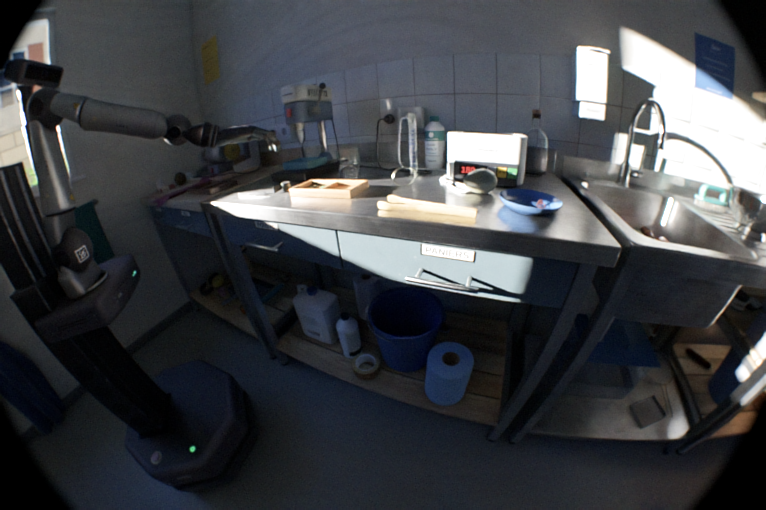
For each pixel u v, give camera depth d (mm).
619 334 639
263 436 788
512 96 718
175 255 1397
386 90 890
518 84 690
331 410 918
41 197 251
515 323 1036
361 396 980
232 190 821
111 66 747
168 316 1352
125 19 693
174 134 425
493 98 749
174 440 524
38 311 262
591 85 523
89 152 785
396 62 821
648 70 450
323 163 873
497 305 1118
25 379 402
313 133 1113
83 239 357
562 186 599
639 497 333
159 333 1278
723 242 286
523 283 422
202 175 1264
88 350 377
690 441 351
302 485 621
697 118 412
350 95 956
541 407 550
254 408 905
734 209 285
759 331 248
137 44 830
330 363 969
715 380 409
